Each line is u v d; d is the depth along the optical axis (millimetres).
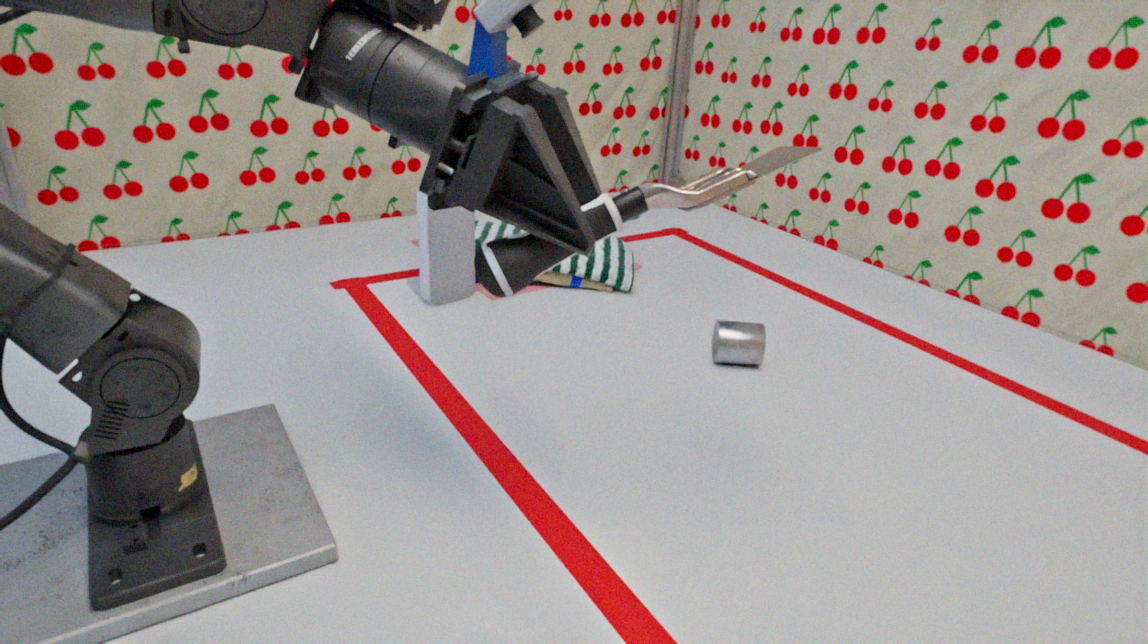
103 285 438
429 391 711
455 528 535
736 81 1304
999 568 529
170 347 450
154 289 897
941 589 506
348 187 1161
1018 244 939
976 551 544
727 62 1314
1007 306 966
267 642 436
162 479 485
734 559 522
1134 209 824
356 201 1177
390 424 655
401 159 1190
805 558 527
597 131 1375
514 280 452
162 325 462
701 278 1037
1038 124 893
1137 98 803
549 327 860
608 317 896
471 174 424
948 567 527
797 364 808
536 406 696
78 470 548
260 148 1068
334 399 688
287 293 908
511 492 576
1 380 459
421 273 886
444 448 626
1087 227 868
